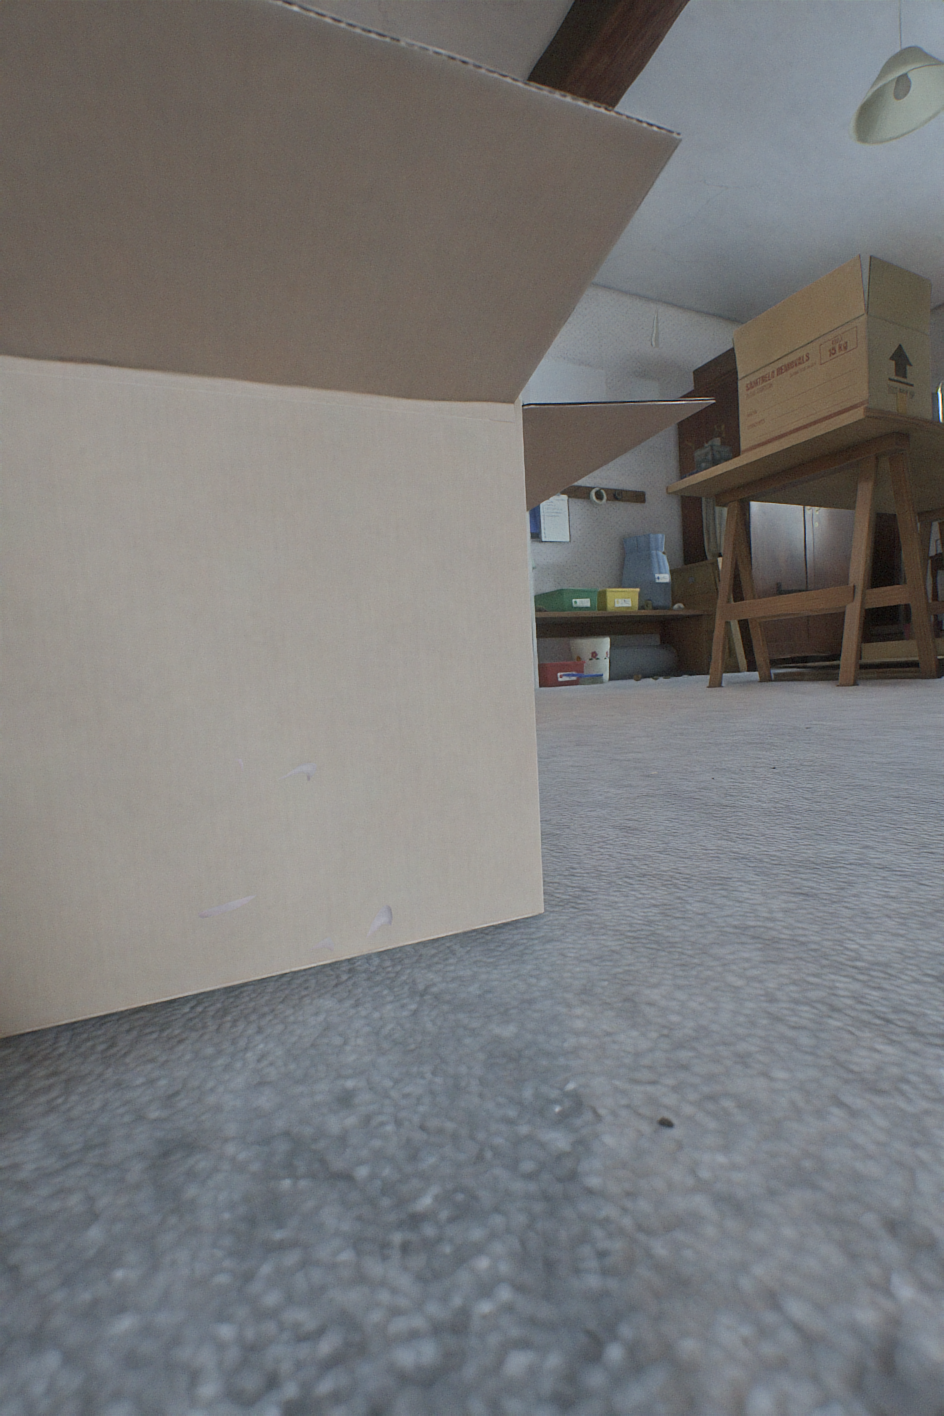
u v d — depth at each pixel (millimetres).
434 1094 168
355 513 246
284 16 133
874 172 3392
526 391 4019
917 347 1841
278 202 170
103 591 214
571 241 197
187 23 132
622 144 171
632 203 188
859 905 274
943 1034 180
